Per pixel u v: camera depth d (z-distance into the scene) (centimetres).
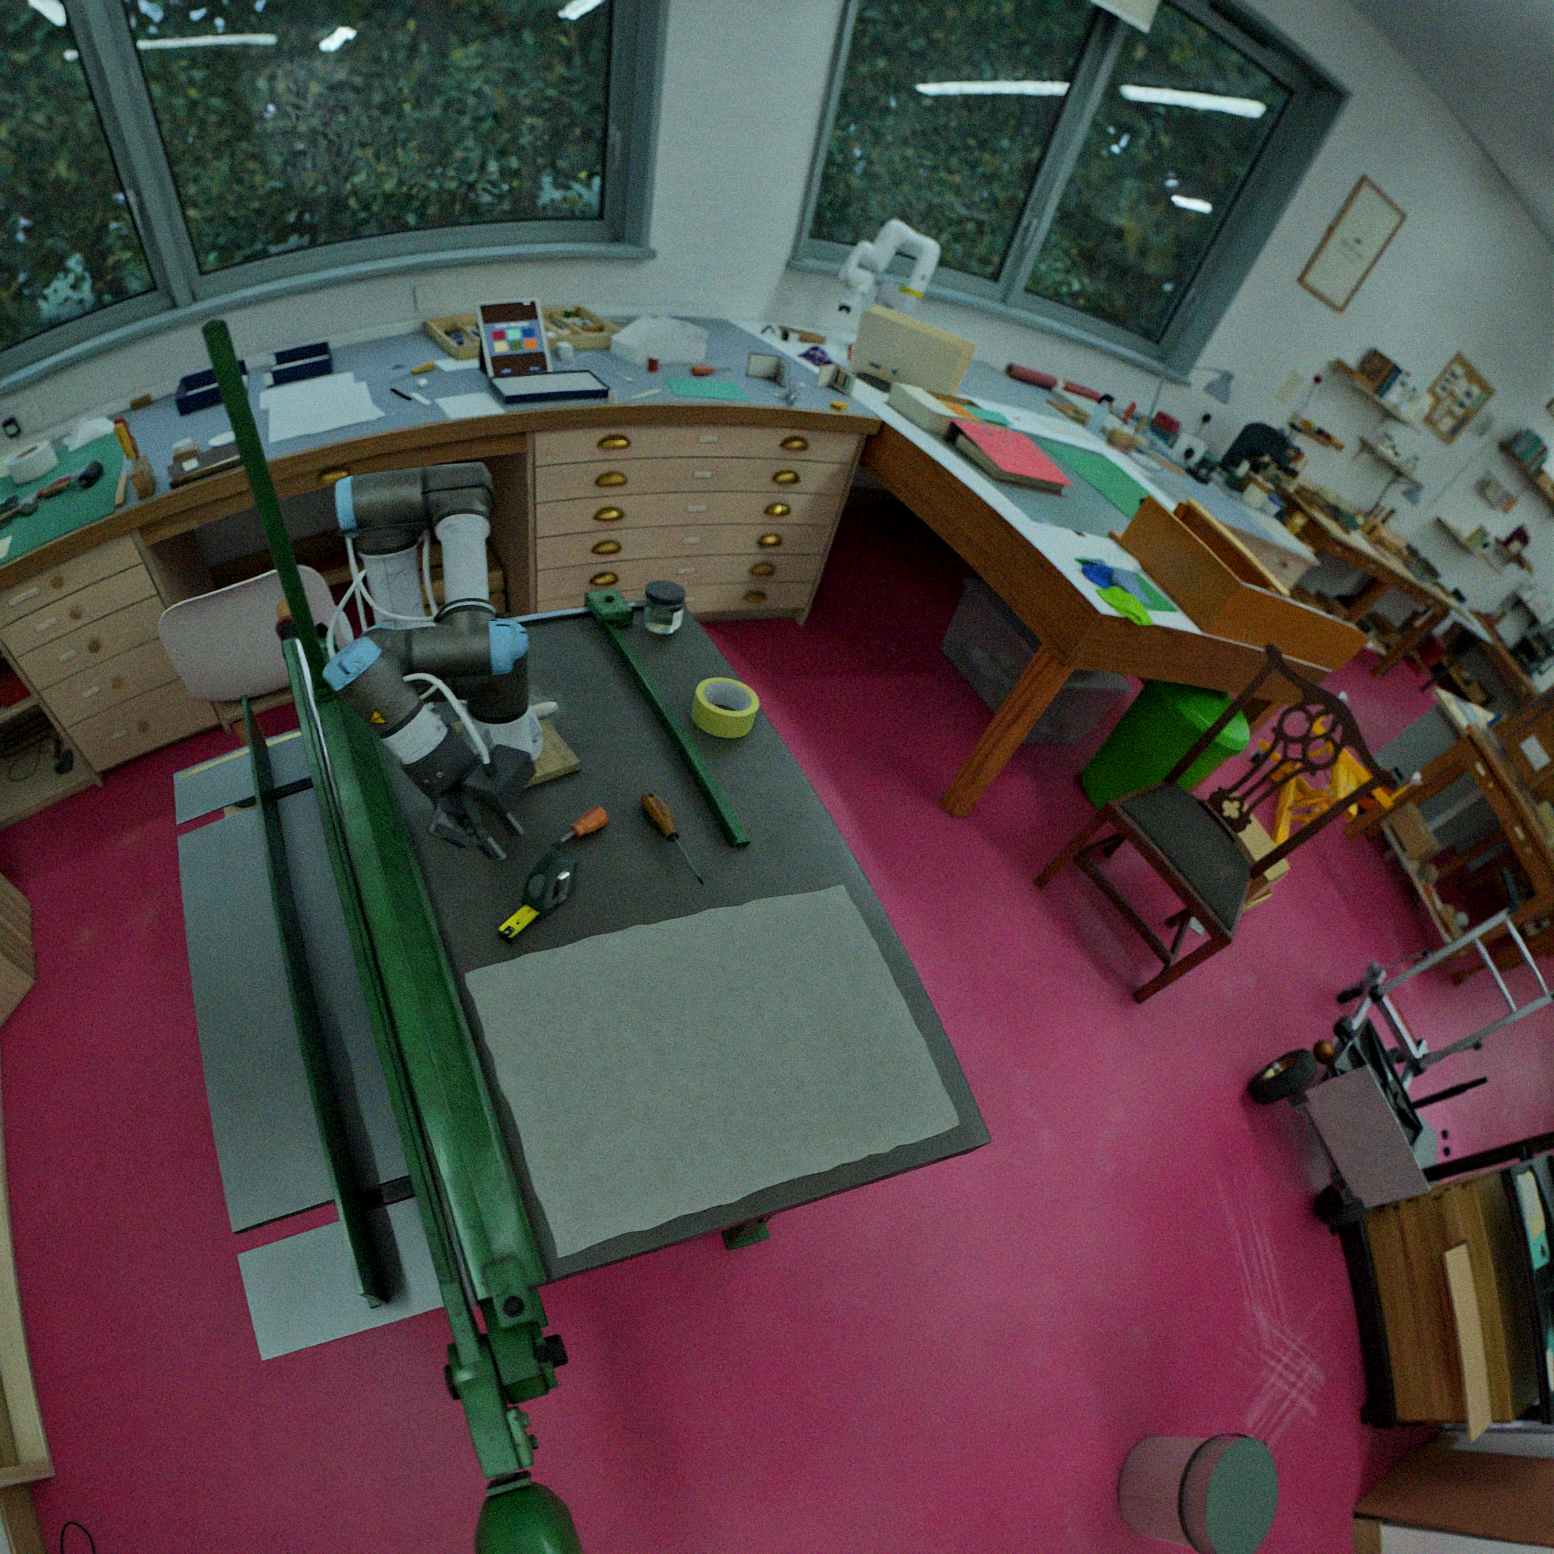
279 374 115.1
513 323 101.2
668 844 91.4
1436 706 138.6
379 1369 160.3
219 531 182.3
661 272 113.2
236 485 110.2
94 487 109.0
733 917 89.3
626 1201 83.1
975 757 164.2
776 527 157.3
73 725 162.1
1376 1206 142.5
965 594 210.7
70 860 184.4
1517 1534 88.9
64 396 107.9
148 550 121.1
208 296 97.9
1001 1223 165.7
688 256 107.1
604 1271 163.8
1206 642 104.8
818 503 148.2
